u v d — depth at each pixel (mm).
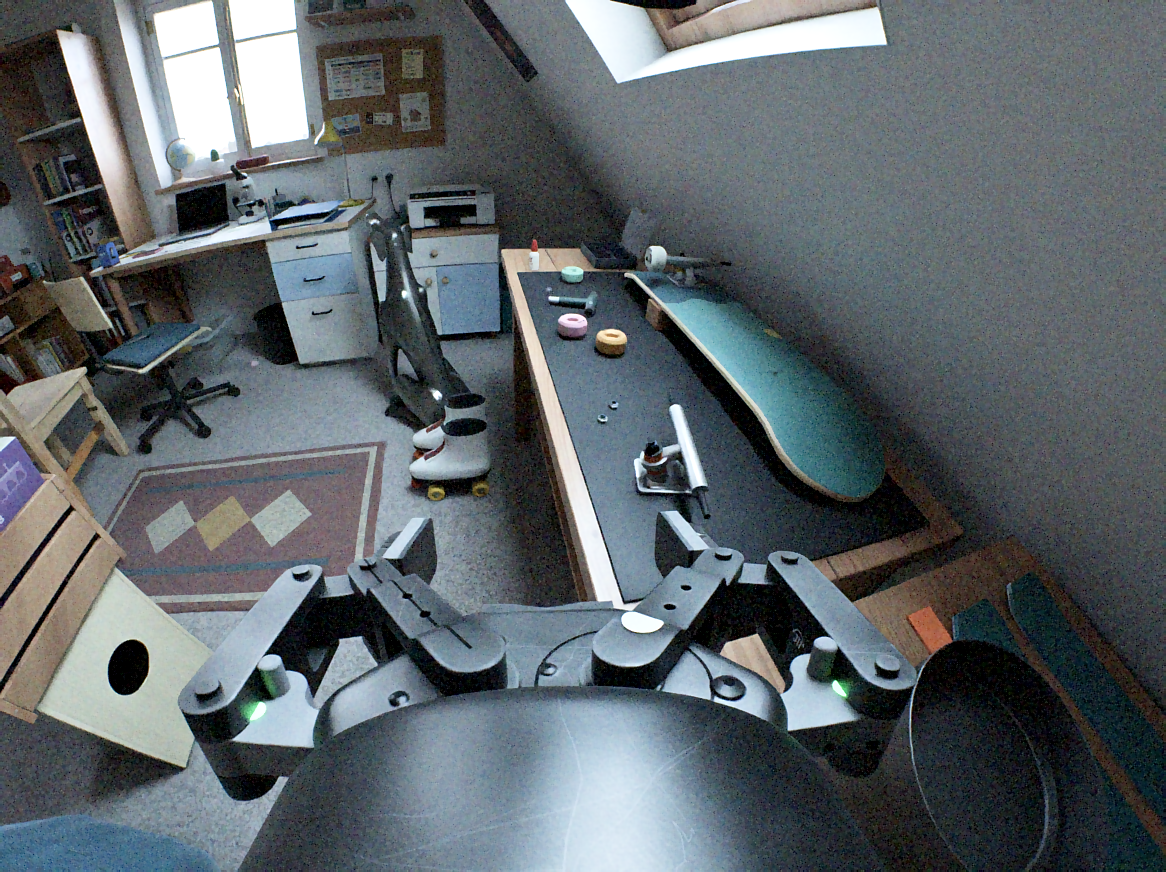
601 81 888
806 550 426
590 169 1858
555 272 1063
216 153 1668
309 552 1191
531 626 86
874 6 299
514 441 1651
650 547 427
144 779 623
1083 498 277
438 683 64
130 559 1065
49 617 422
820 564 416
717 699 62
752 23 490
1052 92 141
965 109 208
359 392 1863
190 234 1595
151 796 601
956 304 357
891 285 459
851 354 692
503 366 2076
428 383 1544
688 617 77
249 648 70
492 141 1968
